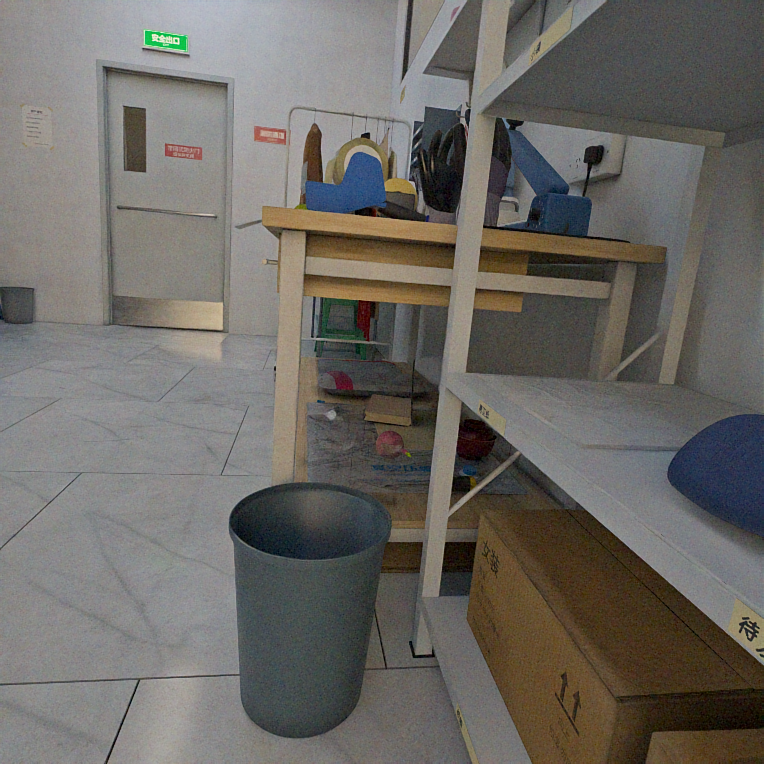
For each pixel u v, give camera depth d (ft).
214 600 3.293
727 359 2.556
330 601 2.203
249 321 14.978
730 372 2.535
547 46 1.664
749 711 1.536
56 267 13.922
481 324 6.090
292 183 14.334
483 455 4.283
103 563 3.579
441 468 2.729
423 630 2.933
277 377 2.857
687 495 1.123
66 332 12.745
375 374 6.493
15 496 4.406
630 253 2.899
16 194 13.408
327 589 2.179
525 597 2.049
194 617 3.123
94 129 13.347
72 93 13.103
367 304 9.306
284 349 2.830
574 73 1.990
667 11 1.499
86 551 3.702
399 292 3.091
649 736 1.498
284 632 2.220
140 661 2.754
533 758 1.918
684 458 1.150
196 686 2.625
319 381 6.299
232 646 2.916
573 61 1.885
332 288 3.028
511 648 2.155
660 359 2.799
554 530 2.416
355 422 5.129
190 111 13.734
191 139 13.883
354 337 12.000
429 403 6.154
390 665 2.875
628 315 3.351
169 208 14.173
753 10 1.456
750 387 2.418
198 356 11.148
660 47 1.721
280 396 2.883
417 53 10.784
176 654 2.823
